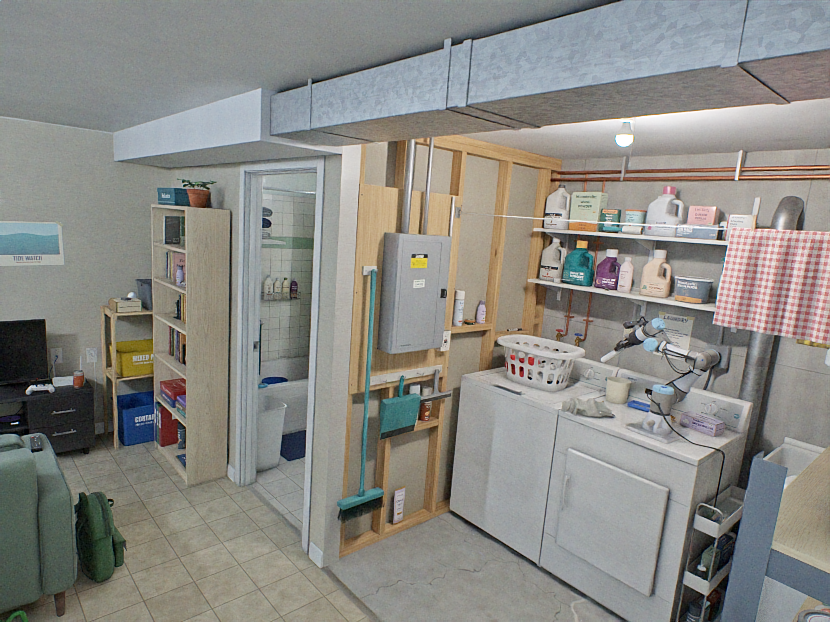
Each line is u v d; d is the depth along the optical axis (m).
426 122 1.631
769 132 2.230
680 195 2.980
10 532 2.093
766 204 2.674
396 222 2.680
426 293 2.743
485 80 1.307
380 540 3.040
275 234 4.837
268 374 4.962
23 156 3.548
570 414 2.666
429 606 2.550
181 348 3.617
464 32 1.336
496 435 3.039
